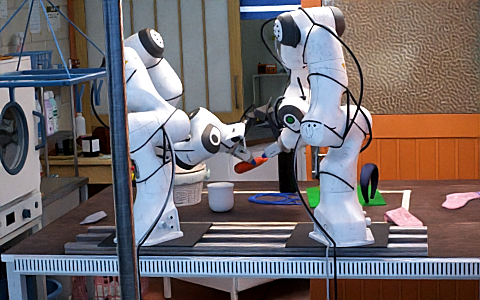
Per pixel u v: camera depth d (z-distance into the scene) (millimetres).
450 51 4096
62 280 4818
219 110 6013
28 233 4241
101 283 5484
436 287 4265
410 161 4204
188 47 5987
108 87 1940
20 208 3925
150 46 3157
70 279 4861
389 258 2825
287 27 2935
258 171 4910
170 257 2937
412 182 3924
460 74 4102
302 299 5205
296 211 3483
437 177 4186
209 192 3517
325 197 2922
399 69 4155
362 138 2930
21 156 3886
